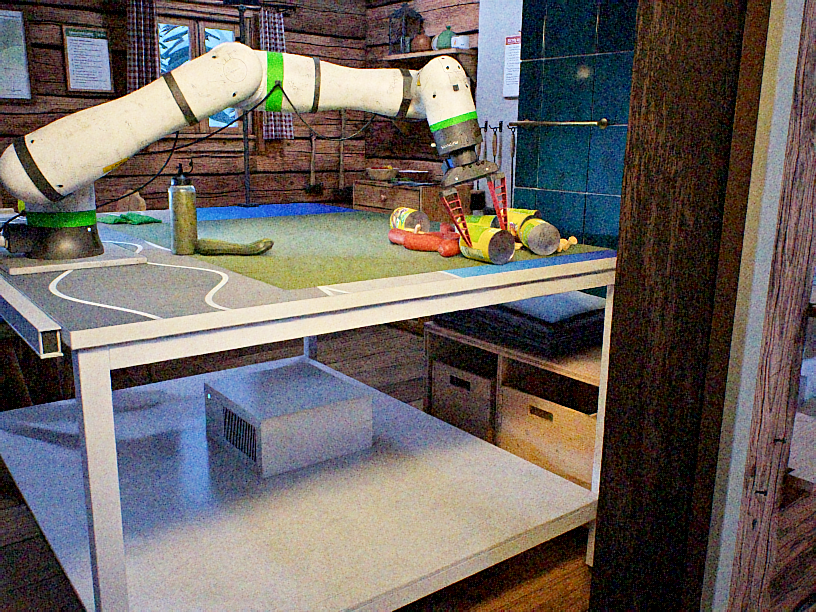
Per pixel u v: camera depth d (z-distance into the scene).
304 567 1.598
